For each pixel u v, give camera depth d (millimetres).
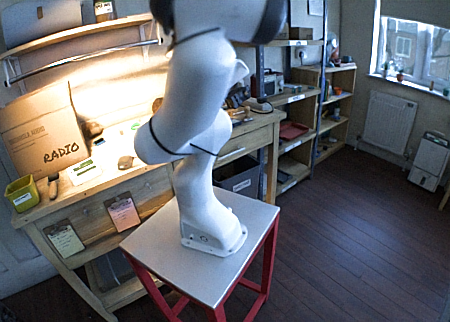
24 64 797
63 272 757
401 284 1109
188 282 569
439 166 1619
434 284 1025
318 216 1728
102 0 770
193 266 613
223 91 349
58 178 736
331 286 1211
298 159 2300
